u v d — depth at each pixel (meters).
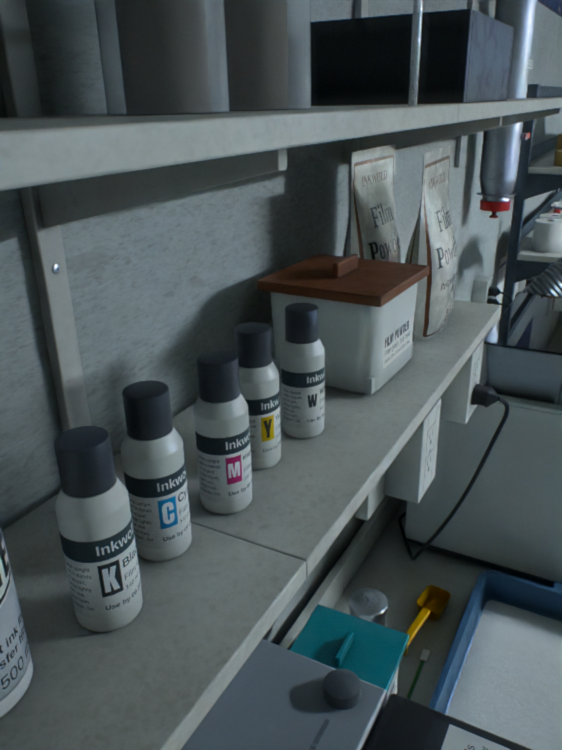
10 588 0.368
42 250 0.528
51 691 0.390
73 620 0.443
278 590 0.466
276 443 0.616
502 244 2.439
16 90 0.481
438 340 0.937
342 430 0.689
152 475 0.466
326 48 0.778
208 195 0.739
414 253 0.891
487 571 1.273
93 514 0.396
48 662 0.410
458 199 1.742
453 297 0.998
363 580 1.344
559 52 2.871
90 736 0.361
